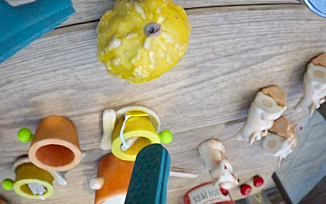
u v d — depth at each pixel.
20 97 0.216
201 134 0.325
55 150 0.250
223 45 0.232
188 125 0.304
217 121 0.313
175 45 0.139
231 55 0.242
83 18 0.181
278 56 0.259
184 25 0.142
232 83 0.271
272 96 0.273
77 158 0.236
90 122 0.261
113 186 0.258
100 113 0.255
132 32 0.135
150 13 0.134
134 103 0.257
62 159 0.245
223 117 0.311
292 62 0.271
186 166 0.376
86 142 0.282
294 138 0.349
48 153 0.242
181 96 0.266
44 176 0.265
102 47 0.153
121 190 0.253
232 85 0.273
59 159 0.245
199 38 0.220
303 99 0.282
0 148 0.256
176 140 0.320
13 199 0.342
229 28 0.219
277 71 0.276
